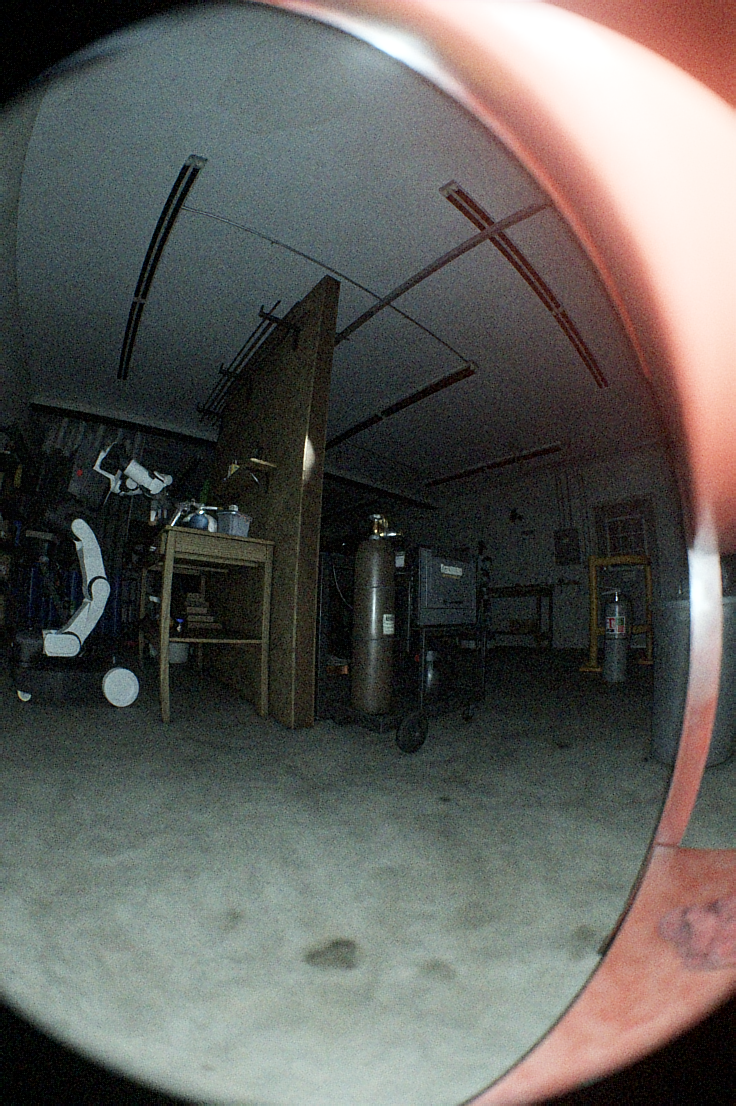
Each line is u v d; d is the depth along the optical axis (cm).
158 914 31.4
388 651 142.1
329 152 99.3
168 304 201.4
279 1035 11.9
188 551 151.5
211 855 53.8
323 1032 13.5
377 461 516.9
